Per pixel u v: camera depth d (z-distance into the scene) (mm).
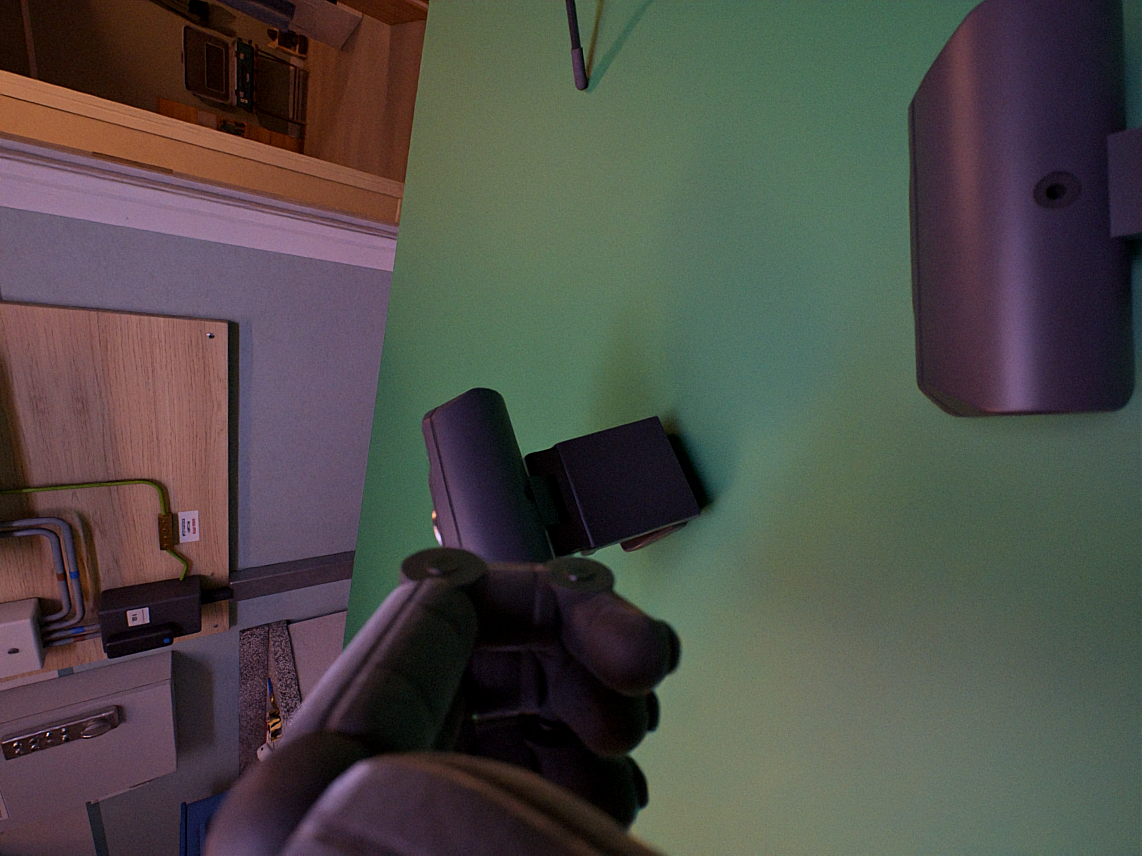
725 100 240
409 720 62
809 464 211
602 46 310
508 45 401
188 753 1246
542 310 371
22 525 774
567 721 98
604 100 310
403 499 636
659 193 275
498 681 100
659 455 247
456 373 496
